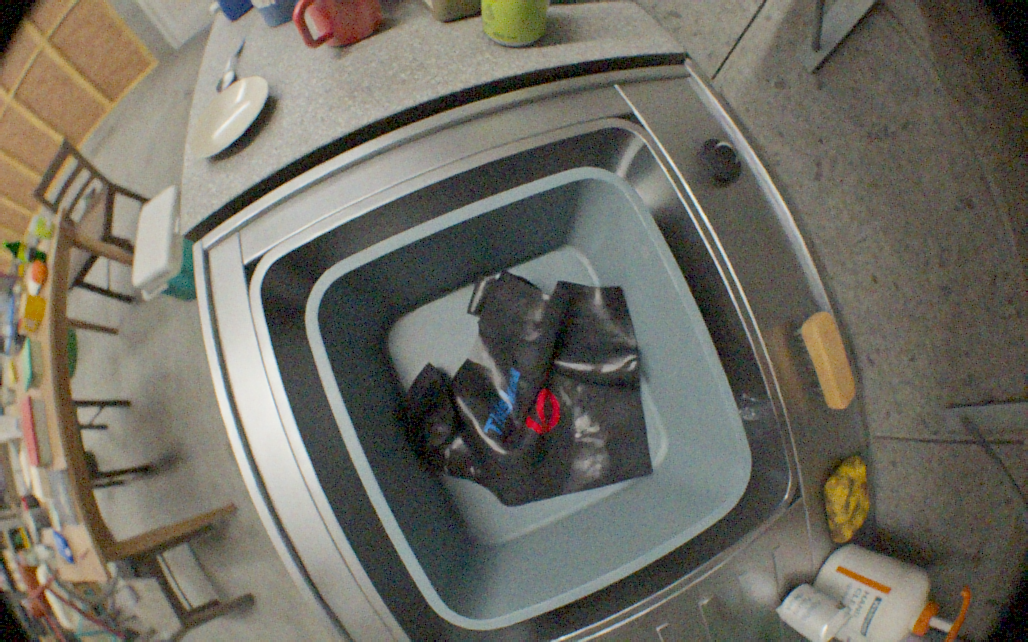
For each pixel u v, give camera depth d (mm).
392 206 275
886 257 185
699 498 279
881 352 215
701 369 282
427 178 268
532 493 353
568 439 380
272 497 225
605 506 350
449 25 285
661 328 323
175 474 1005
